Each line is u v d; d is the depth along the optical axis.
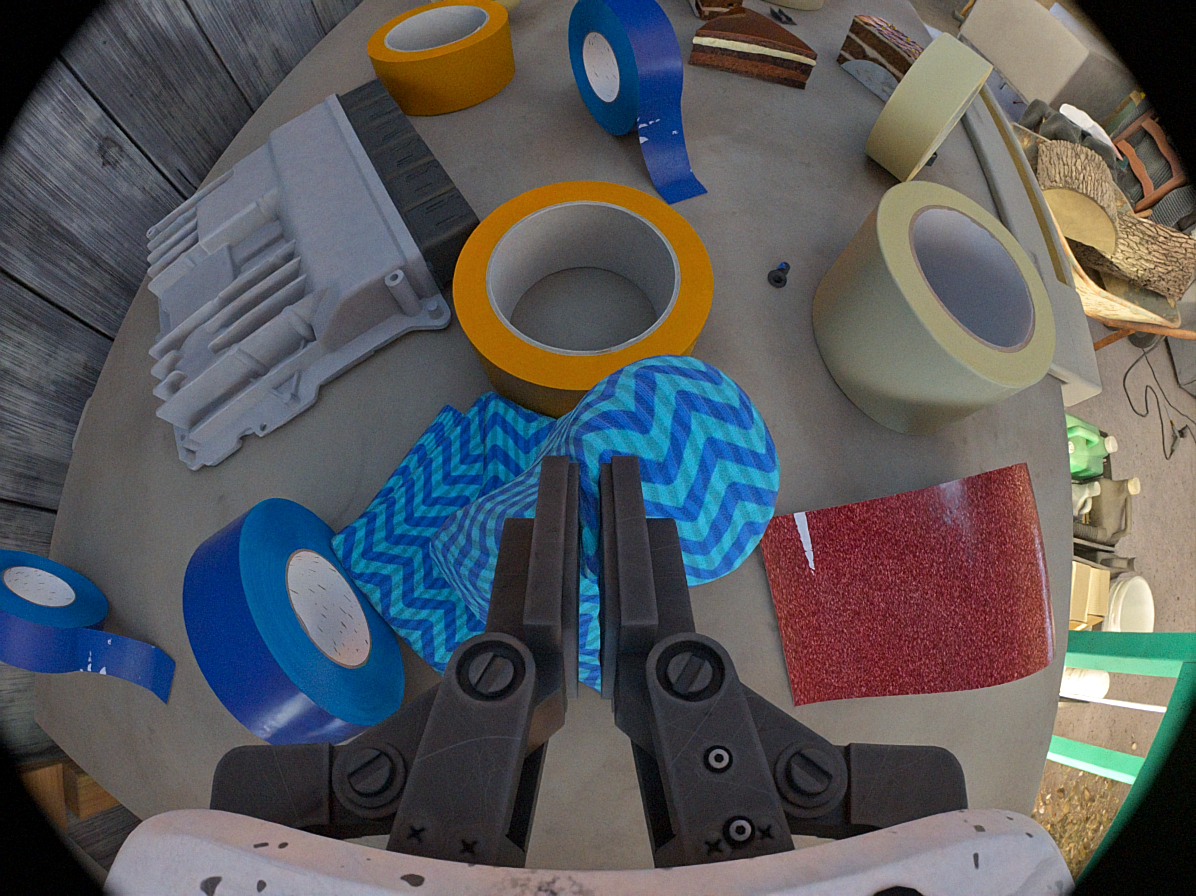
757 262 0.246
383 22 0.338
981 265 0.185
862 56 0.290
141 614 0.191
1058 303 0.236
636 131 0.276
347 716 0.121
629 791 0.176
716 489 0.108
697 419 0.107
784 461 0.216
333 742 0.126
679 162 0.257
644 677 0.057
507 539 0.082
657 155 0.252
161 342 0.196
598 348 0.231
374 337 0.224
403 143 0.220
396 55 0.238
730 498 0.110
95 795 0.216
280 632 0.115
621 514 0.076
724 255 0.247
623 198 0.195
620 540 0.072
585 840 0.169
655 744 0.051
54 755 0.186
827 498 0.211
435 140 0.276
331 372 0.219
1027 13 0.987
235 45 0.299
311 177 0.216
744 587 0.201
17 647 0.111
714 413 0.109
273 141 0.230
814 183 0.266
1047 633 0.133
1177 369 1.155
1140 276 0.742
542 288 0.240
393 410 0.223
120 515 0.206
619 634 0.063
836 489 0.212
